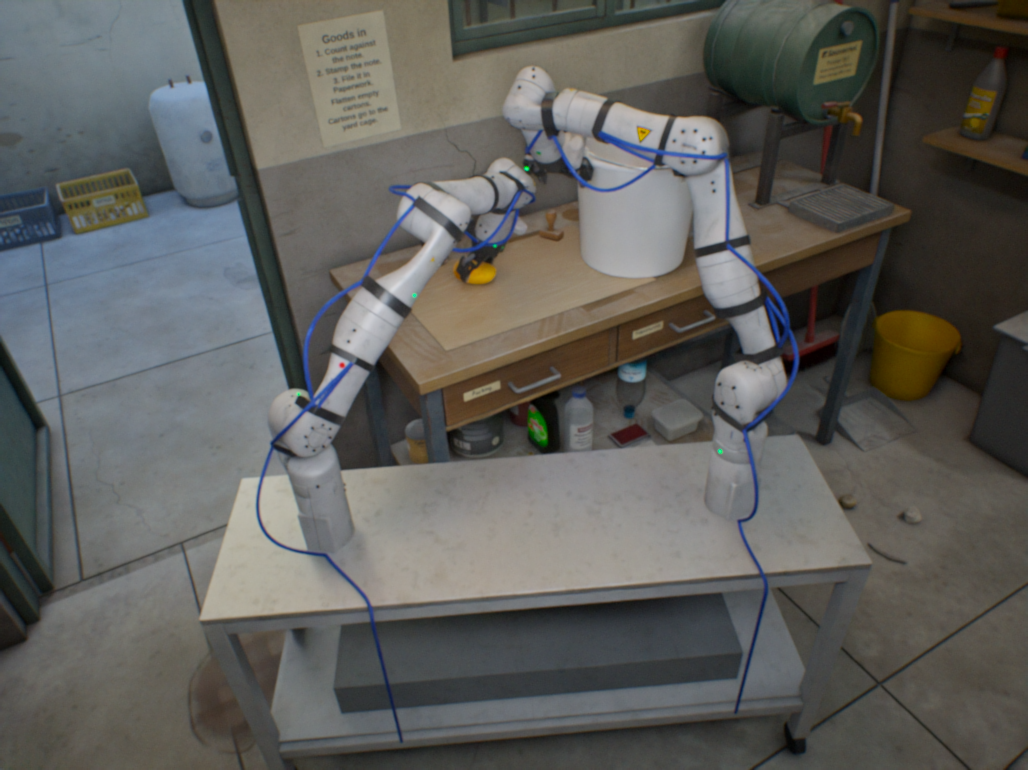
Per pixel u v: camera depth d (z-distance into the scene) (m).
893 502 2.375
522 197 1.524
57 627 2.135
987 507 2.341
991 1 2.229
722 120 2.373
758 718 1.834
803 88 1.929
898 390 2.748
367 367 1.275
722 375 1.314
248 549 1.453
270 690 1.950
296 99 1.717
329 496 1.366
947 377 2.869
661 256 1.810
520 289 1.821
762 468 1.568
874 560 2.198
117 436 2.804
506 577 1.373
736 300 1.267
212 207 4.475
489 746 1.808
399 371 1.742
